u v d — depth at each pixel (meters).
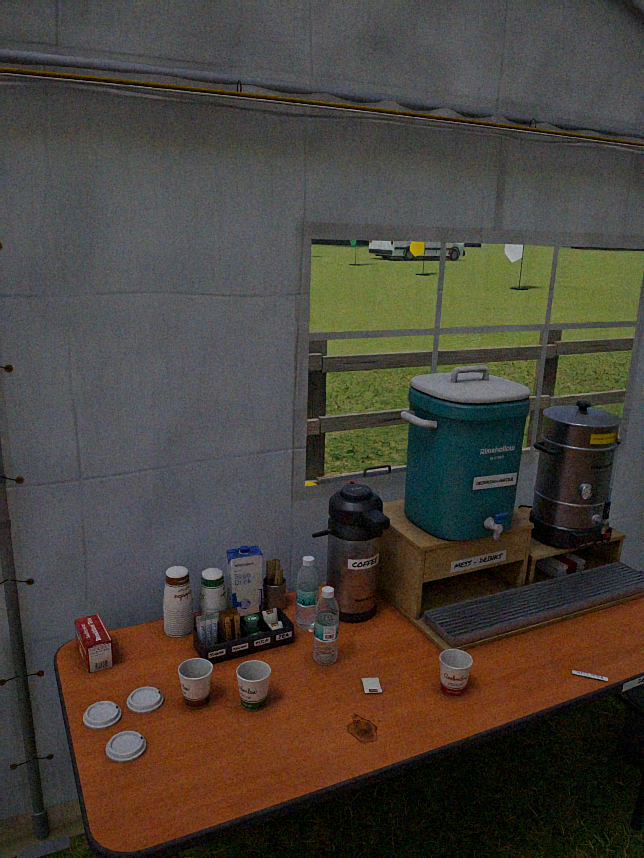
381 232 2.012
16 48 1.529
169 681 1.678
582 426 2.023
